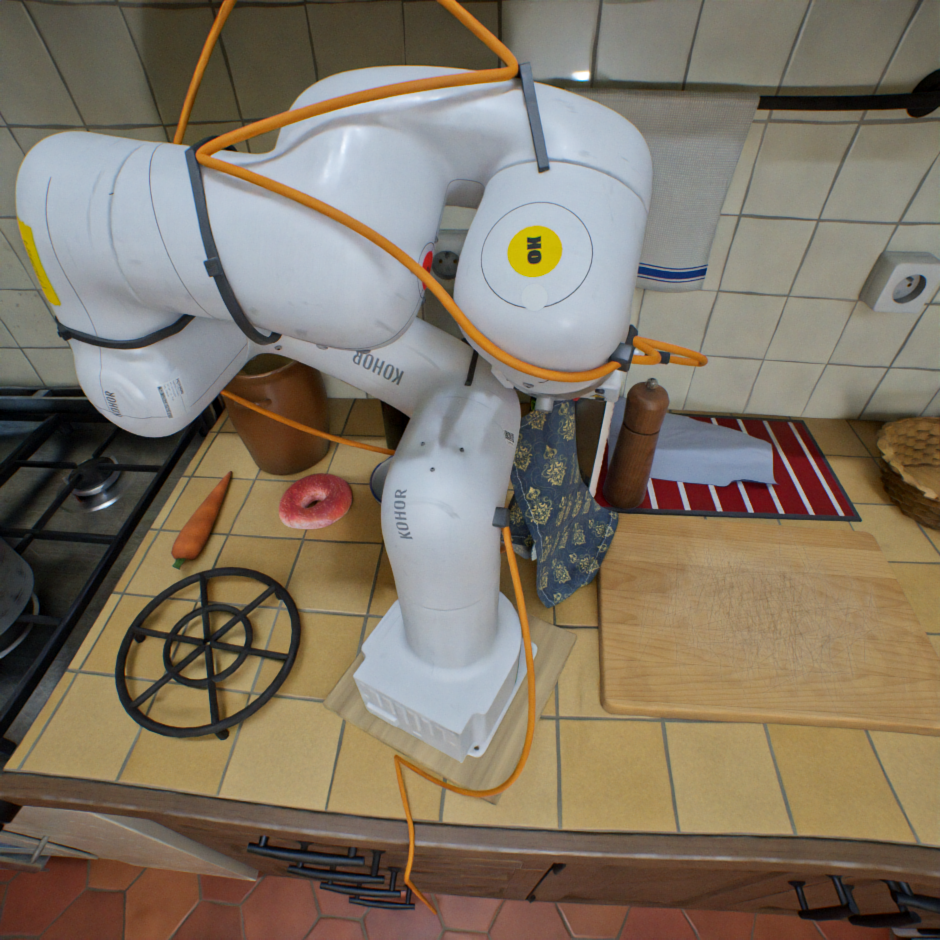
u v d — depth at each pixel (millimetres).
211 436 800
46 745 466
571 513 559
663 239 590
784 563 585
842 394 780
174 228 207
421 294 238
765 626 528
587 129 194
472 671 435
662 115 505
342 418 824
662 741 470
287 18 507
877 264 630
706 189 548
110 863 1117
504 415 364
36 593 624
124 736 473
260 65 536
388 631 465
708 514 666
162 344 276
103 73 550
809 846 401
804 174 573
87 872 1105
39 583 635
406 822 425
